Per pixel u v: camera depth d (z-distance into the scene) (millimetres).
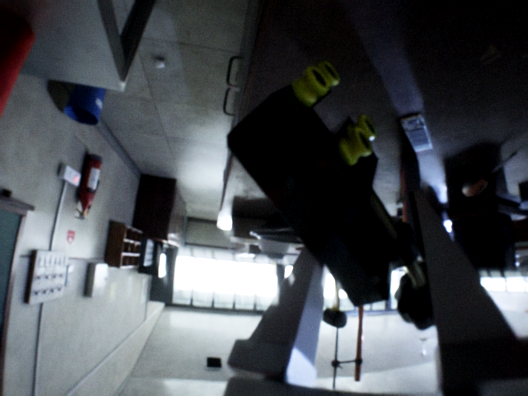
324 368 4440
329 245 103
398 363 4646
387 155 304
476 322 57
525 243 1515
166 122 2080
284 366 75
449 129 230
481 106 188
